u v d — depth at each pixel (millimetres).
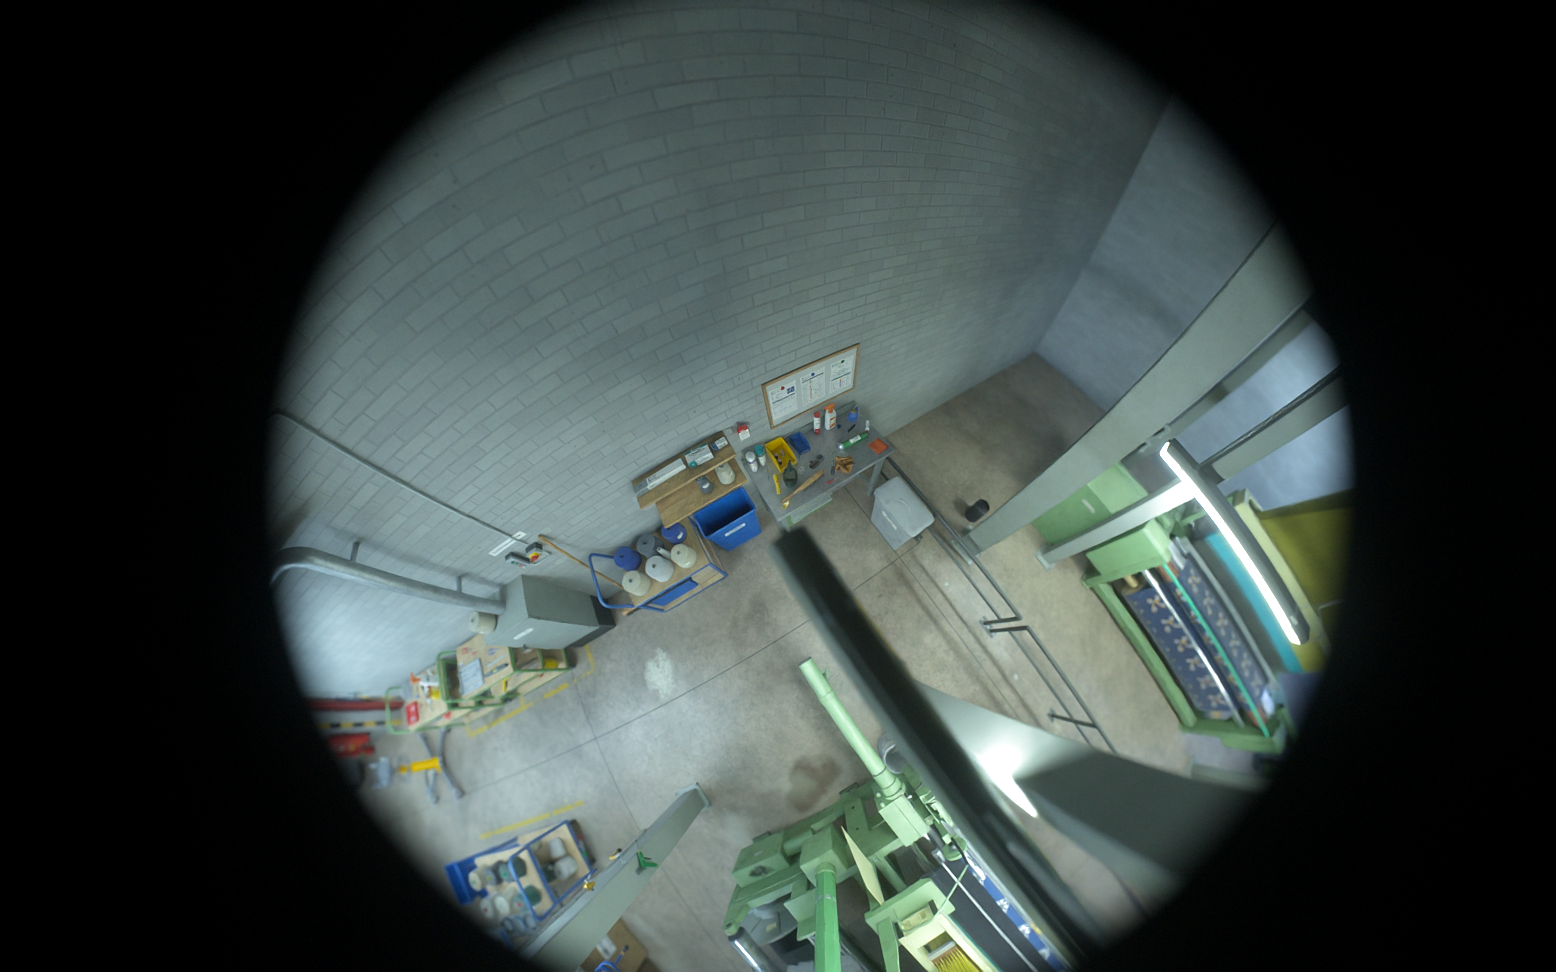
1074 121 984
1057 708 2056
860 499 3172
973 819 452
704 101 555
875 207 1197
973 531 2557
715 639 2557
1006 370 4131
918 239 1486
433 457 840
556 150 466
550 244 671
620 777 1914
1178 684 1888
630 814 1749
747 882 1176
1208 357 584
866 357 2183
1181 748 1546
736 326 1405
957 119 884
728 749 2098
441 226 406
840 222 1196
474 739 1870
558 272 757
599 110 440
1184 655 1632
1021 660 2318
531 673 1887
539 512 1476
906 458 3393
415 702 1347
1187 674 1608
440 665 1566
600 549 2097
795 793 1915
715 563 2539
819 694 1487
